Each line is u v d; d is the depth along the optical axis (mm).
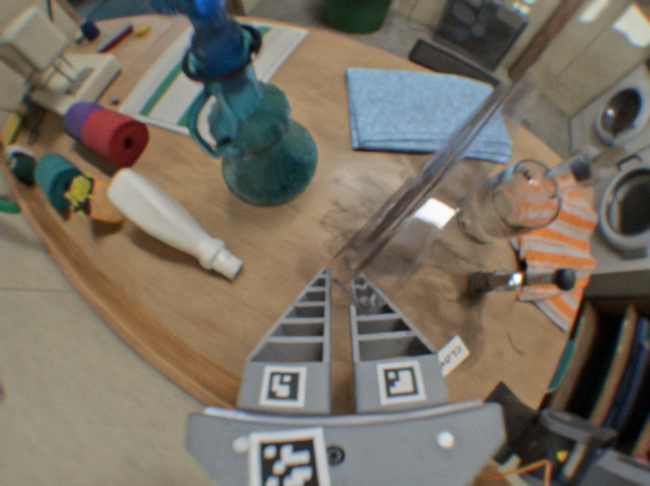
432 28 1331
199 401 222
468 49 1214
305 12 1380
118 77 378
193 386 223
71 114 278
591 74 792
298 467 62
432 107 323
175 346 271
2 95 336
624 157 662
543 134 1207
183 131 338
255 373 98
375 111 321
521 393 274
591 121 956
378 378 92
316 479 58
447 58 1290
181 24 397
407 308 300
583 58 750
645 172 498
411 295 302
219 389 240
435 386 85
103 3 1742
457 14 1022
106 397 141
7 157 270
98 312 235
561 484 105
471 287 295
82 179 241
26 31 121
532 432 174
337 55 360
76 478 60
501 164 327
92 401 125
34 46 156
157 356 228
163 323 301
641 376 424
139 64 380
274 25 373
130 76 375
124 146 298
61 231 310
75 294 232
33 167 317
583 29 587
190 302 305
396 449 64
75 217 329
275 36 367
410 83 330
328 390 92
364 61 358
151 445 129
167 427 159
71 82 295
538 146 333
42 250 241
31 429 61
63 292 214
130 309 278
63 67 337
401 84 329
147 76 365
